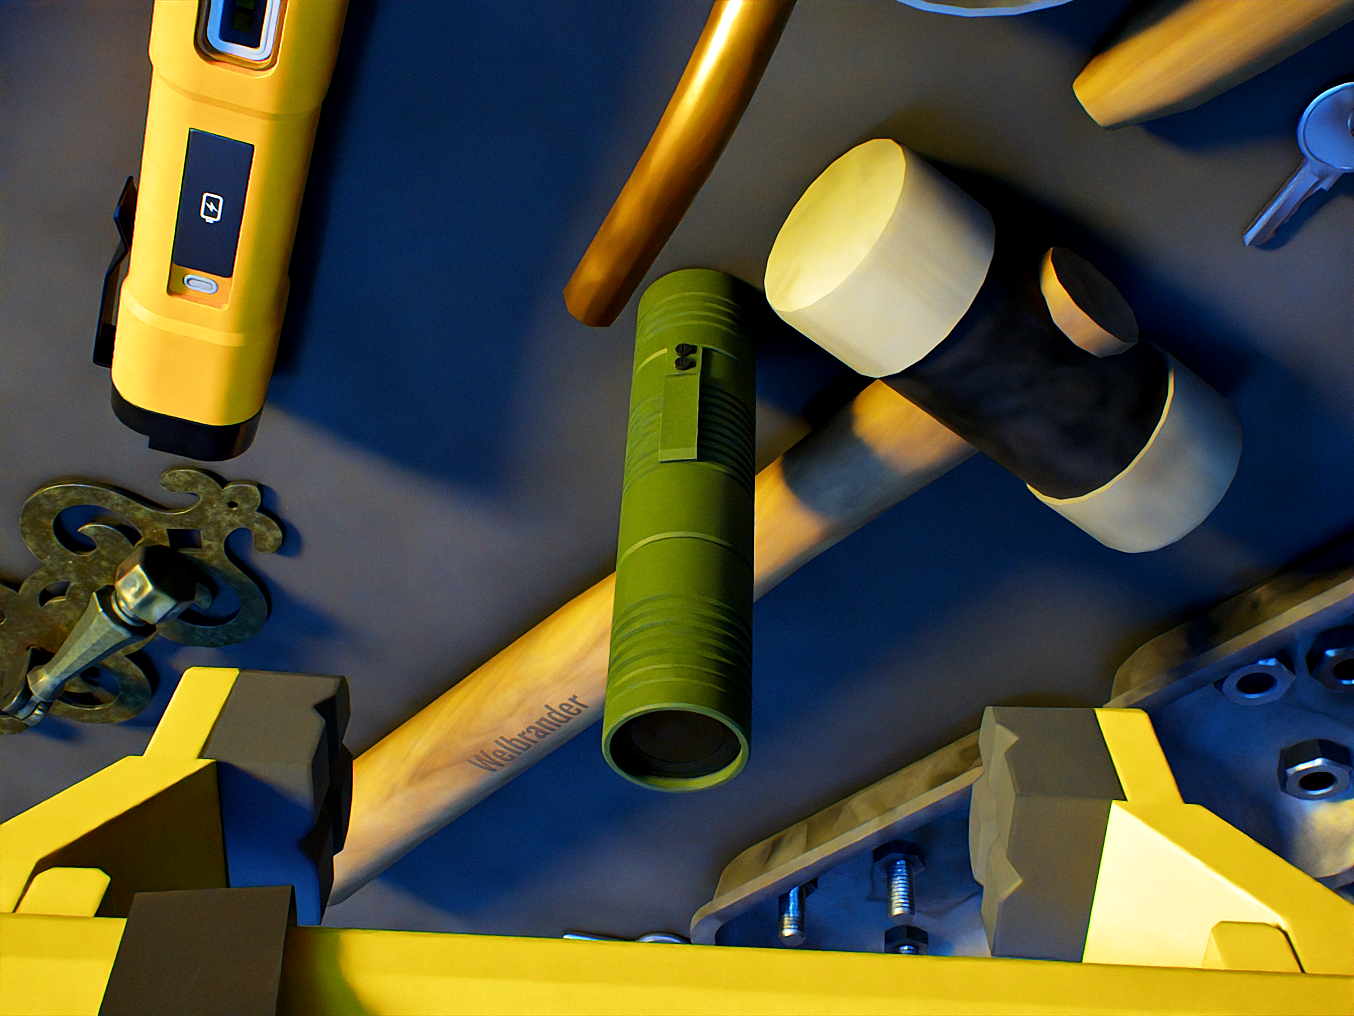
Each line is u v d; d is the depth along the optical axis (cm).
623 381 39.7
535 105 34.7
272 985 11.2
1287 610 41.5
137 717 49.7
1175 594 43.9
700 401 34.4
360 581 45.1
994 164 35.1
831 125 34.7
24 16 33.8
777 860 50.6
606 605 42.0
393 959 11.8
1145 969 12.1
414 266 37.7
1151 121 34.2
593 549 43.8
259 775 15.4
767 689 47.4
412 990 11.5
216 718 15.9
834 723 48.3
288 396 40.6
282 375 40.1
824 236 33.7
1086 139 34.6
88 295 38.7
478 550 44.0
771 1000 11.5
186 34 30.3
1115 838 15.3
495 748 45.5
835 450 37.6
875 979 11.8
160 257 34.0
